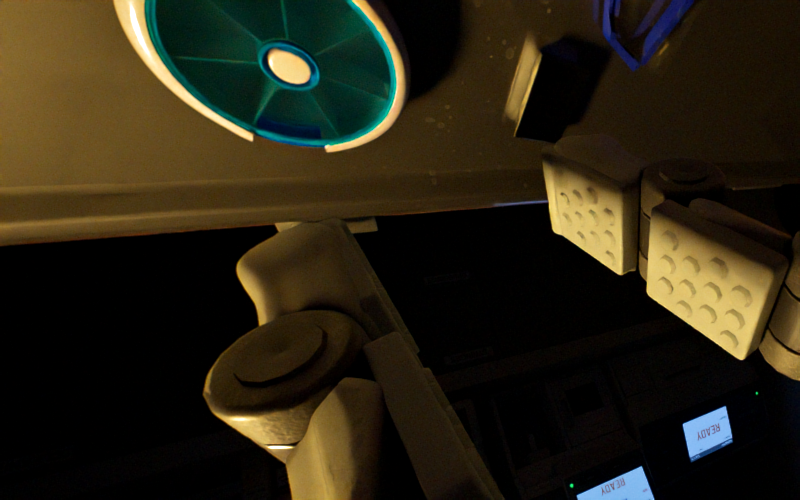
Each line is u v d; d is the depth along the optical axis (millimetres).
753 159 385
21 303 710
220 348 773
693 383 1124
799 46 282
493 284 1035
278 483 704
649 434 1019
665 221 54
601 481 879
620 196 59
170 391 717
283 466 717
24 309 708
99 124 168
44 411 652
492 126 242
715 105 301
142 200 196
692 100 287
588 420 977
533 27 202
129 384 703
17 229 181
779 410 1243
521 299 1040
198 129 183
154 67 142
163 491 690
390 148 228
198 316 788
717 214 52
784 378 1200
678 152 332
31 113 157
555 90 225
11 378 659
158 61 141
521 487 837
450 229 1076
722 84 285
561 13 201
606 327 1081
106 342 722
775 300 52
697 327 60
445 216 1091
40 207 181
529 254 1119
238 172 207
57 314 719
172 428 693
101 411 674
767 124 346
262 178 215
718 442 1116
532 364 940
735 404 1156
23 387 658
